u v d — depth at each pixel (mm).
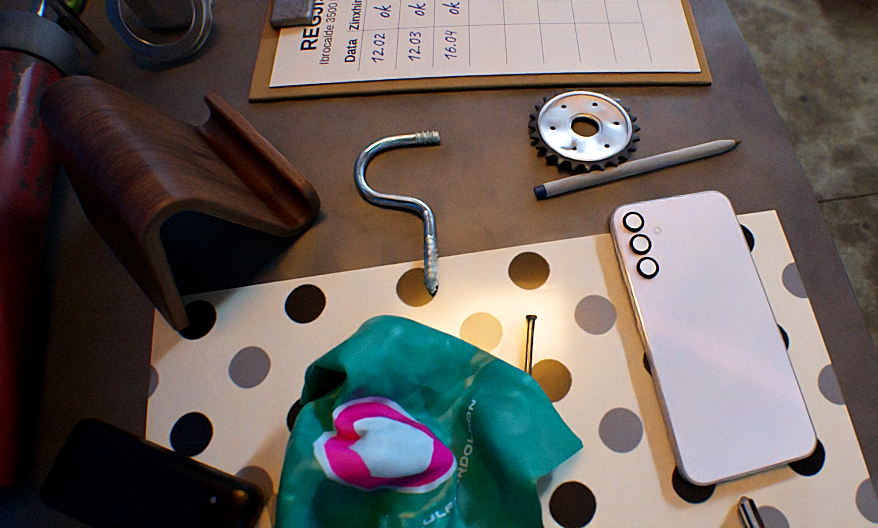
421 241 305
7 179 263
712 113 349
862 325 295
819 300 300
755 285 291
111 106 239
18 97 281
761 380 271
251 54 356
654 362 273
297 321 283
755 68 367
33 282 266
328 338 280
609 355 282
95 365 269
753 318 284
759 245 311
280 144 328
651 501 254
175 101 339
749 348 277
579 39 363
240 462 254
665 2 381
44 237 281
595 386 276
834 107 1483
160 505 232
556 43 360
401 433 223
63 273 289
